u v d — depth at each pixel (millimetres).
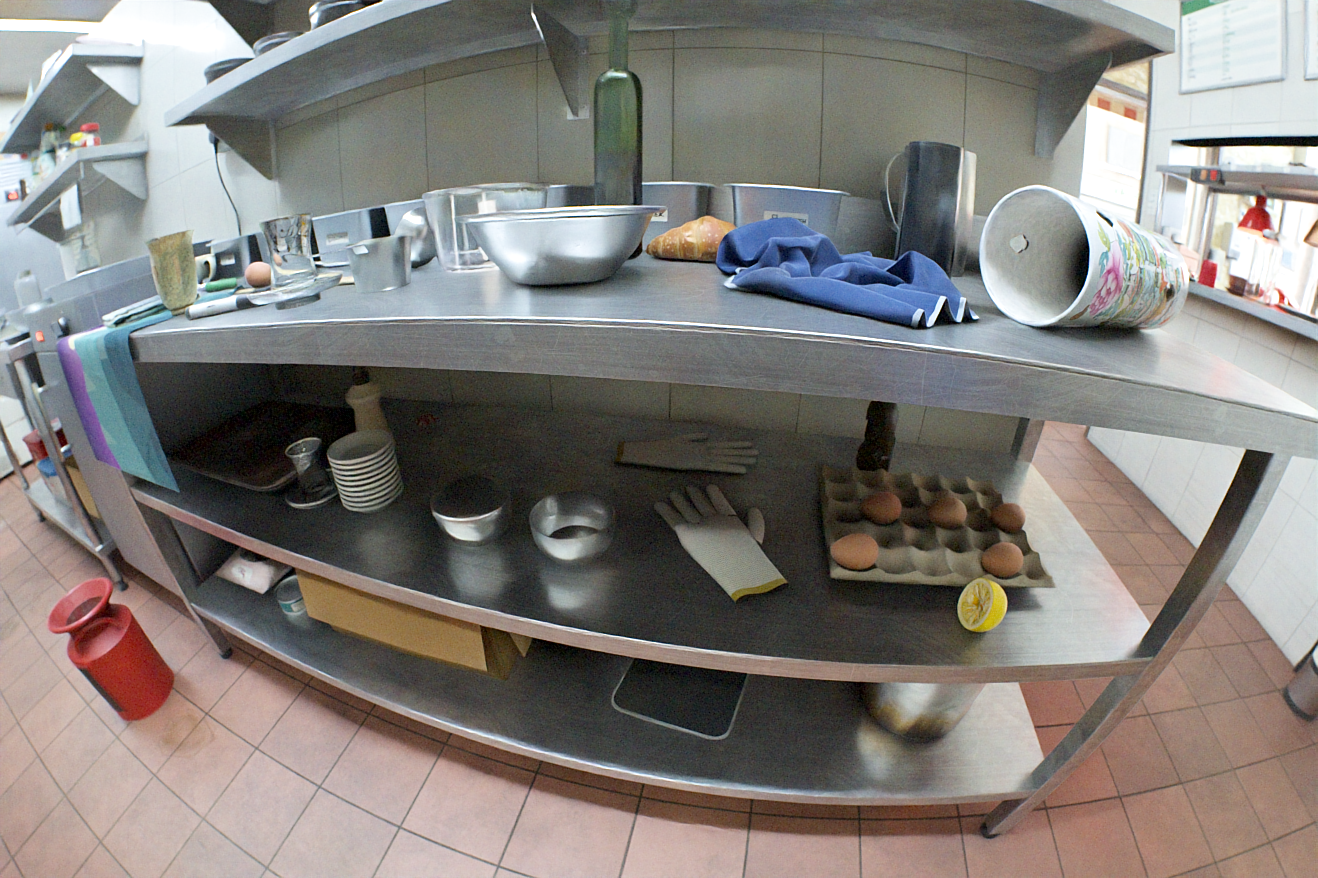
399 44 656
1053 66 547
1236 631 852
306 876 525
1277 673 674
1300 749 468
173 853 462
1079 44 447
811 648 472
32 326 641
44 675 655
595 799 755
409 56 730
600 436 901
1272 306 939
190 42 759
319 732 797
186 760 641
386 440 673
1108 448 1883
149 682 712
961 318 337
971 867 567
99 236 1119
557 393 1026
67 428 770
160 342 418
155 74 808
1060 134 568
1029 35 482
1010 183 672
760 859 646
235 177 929
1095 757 689
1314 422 207
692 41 682
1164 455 1471
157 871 418
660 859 653
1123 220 328
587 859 649
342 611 737
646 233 675
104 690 611
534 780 781
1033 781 537
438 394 1088
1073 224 391
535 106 775
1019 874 529
